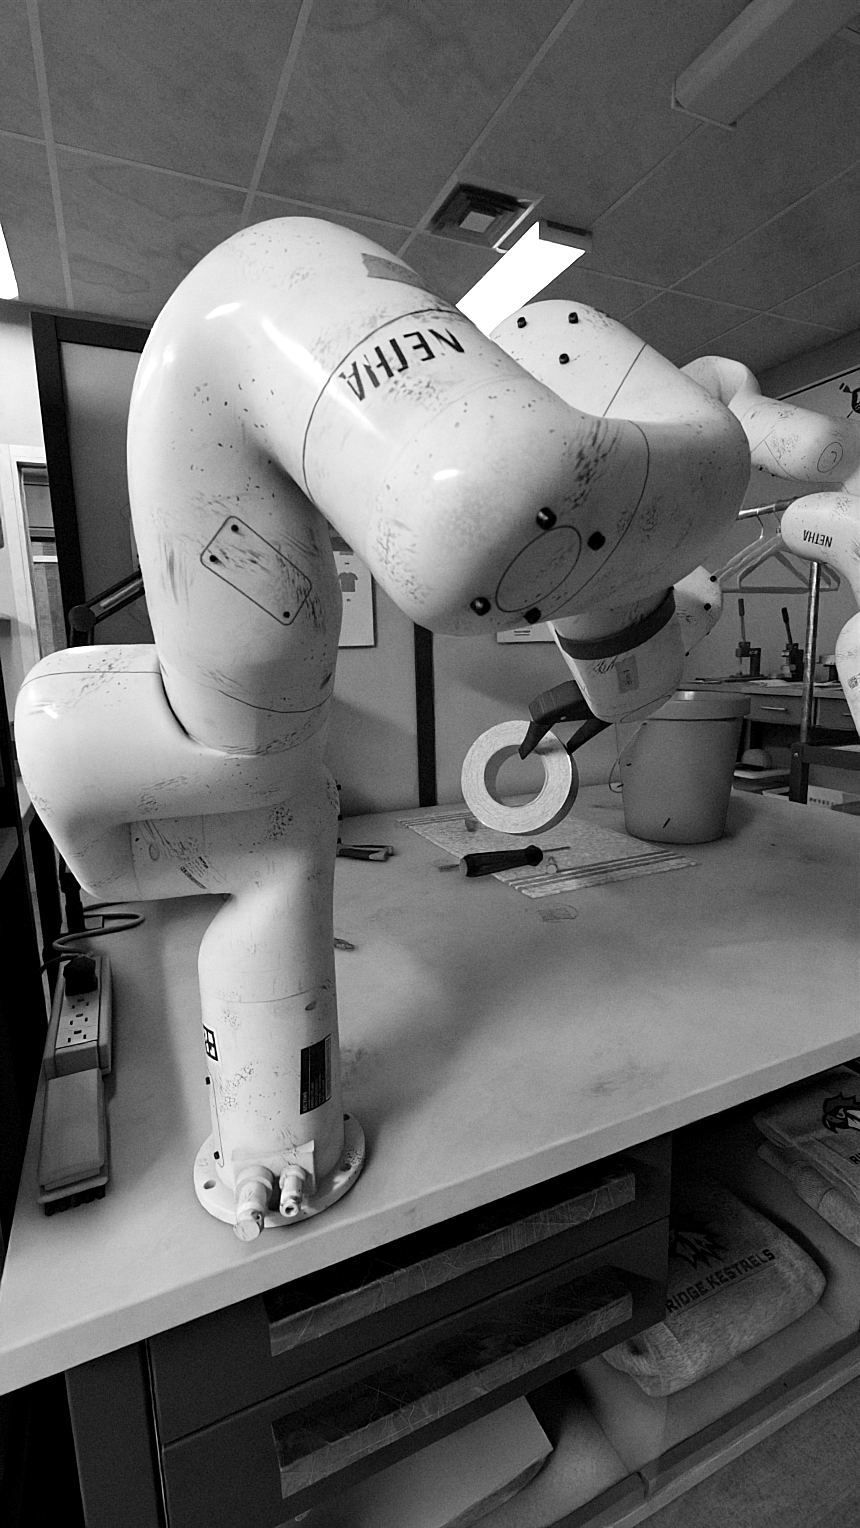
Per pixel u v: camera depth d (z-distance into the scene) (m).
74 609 0.922
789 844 1.304
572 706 0.709
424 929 0.956
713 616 0.573
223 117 2.055
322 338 0.224
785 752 4.231
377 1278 0.486
